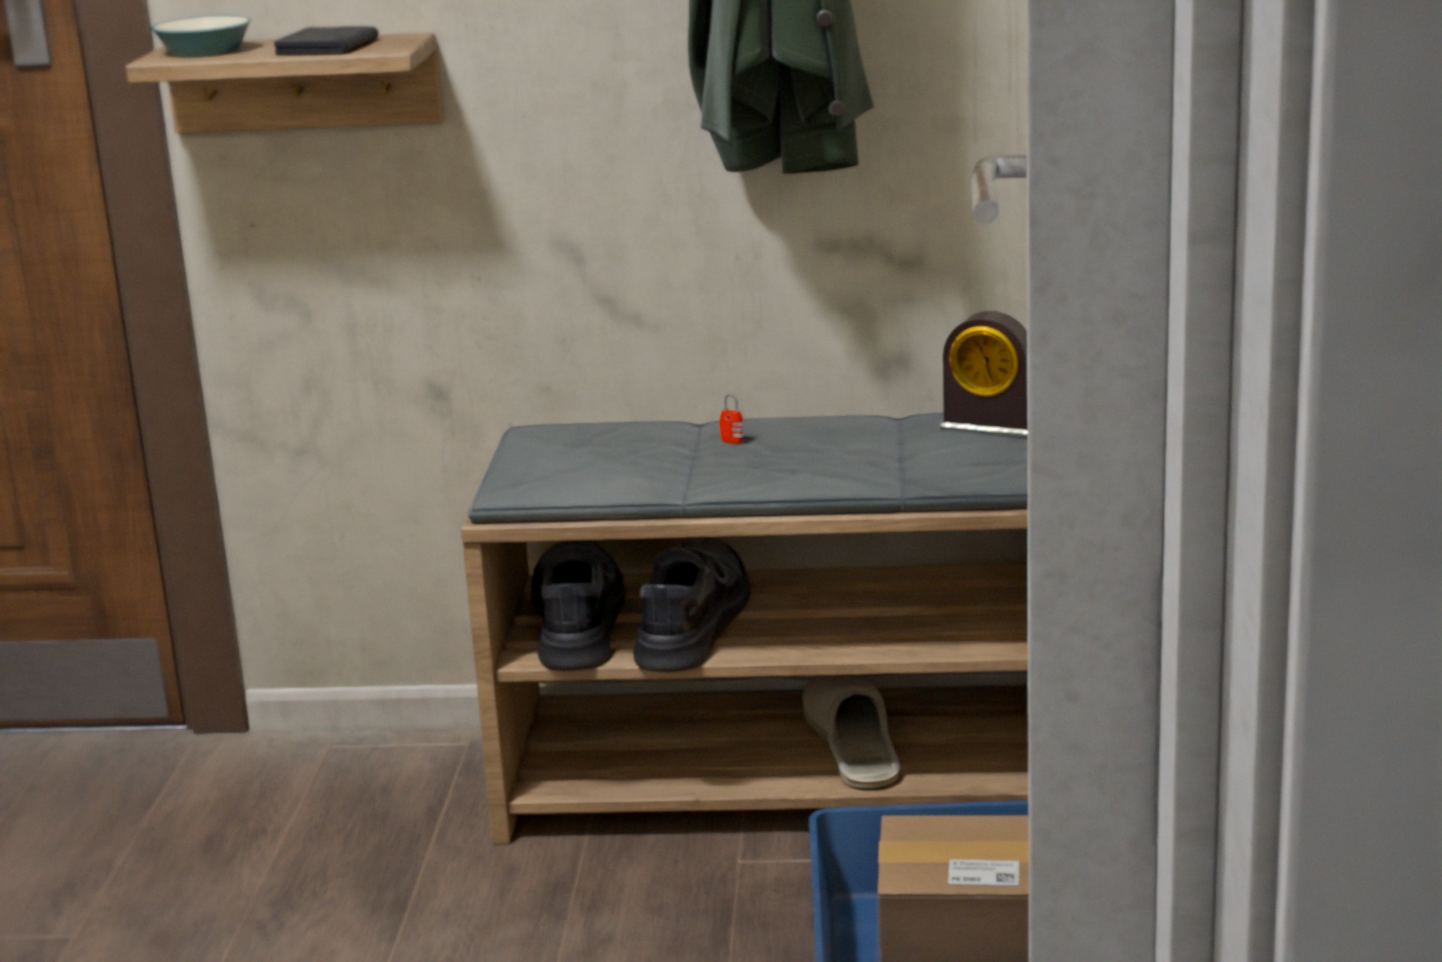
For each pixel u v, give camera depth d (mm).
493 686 2630
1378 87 452
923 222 2744
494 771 2670
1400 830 512
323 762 2939
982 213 1401
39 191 2793
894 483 2574
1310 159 466
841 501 2529
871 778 2668
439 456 2890
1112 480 634
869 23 2661
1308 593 492
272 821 2792
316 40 2561
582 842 2702
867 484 2566
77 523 2953
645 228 2766
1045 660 657
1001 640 2639
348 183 2767
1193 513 553
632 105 2712
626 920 2528
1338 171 459
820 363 2816
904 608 2747
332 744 2988
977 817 2482
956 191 2727
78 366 2873
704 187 2743
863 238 2755
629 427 2798
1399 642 495
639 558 2926
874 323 2793
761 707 2905
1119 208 605
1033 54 594
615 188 2750
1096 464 633
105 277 2828
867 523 2525
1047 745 667
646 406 2850
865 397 2829
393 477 2904
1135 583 644
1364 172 458
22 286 2836
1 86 2747
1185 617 563
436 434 2879
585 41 2687
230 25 2664
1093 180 604
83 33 2717
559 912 2552
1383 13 447
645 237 2770
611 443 2741
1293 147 471
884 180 2728
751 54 2490
